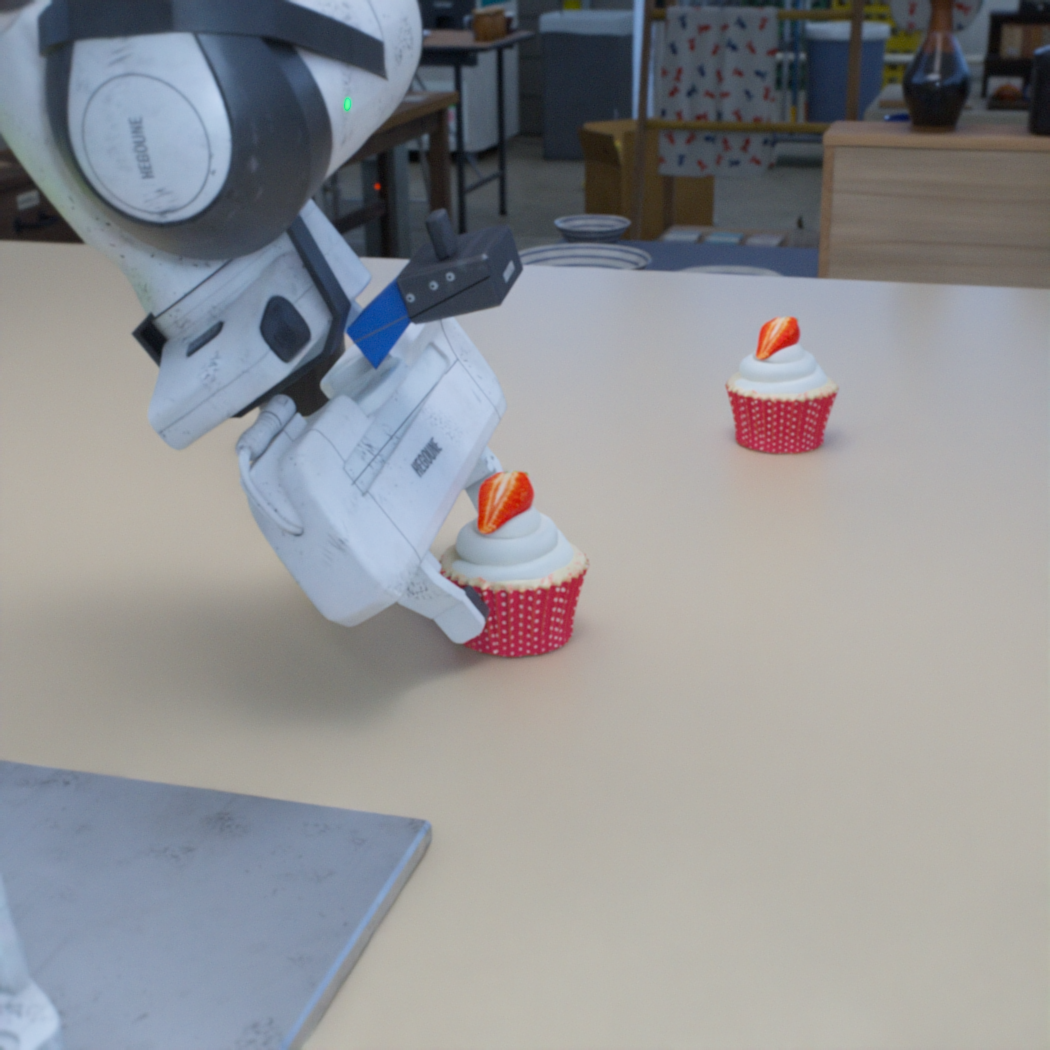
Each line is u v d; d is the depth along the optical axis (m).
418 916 0.572
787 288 1.446
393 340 0.719
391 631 0.792
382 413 0.741
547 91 7.824
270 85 0.562
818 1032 0.511
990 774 0.656
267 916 0.555
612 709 0.713
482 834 0.621
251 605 0.823
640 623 0.796
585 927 0.564
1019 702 0.713
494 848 0.612
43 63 0.664
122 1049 0.492
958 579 0.840
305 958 0.533
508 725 0.701
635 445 1.048
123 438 1.078
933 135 1.881
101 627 0.801
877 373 1.192
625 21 7.737
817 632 0.783
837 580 0.841
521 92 8.641
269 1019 0.504
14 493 0.982
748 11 4.360
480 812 0.636
